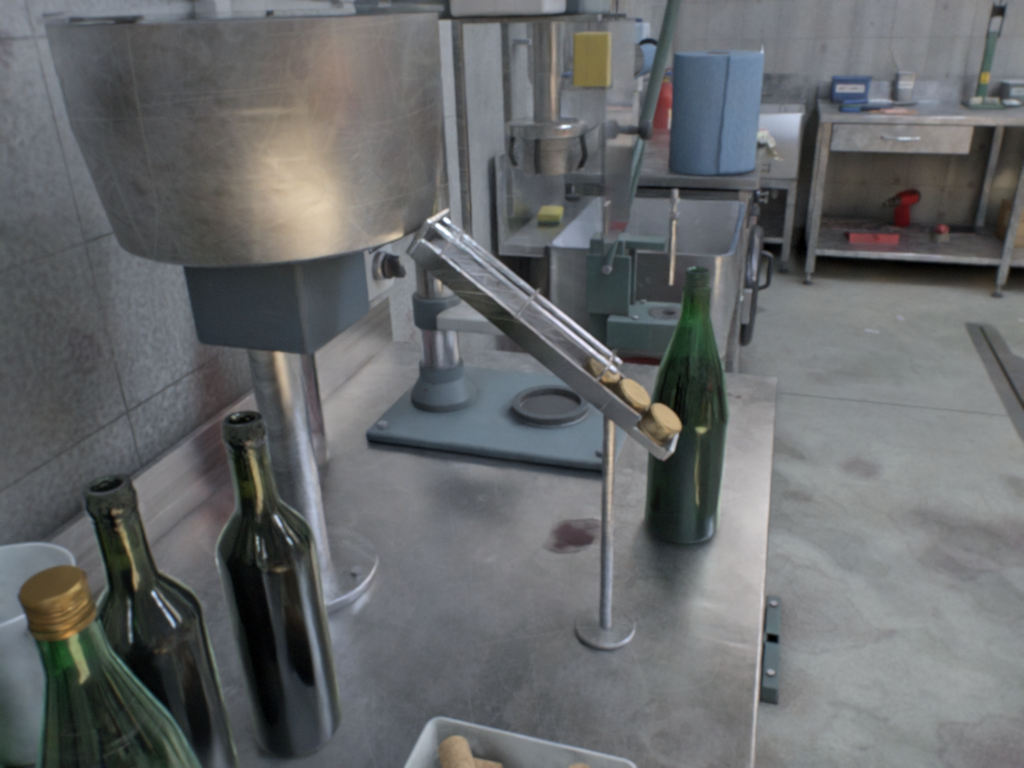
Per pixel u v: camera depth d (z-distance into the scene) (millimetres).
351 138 592
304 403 813
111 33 539
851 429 2938
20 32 763
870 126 4005
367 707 730
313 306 704
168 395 1008
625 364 1404
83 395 880
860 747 1694
